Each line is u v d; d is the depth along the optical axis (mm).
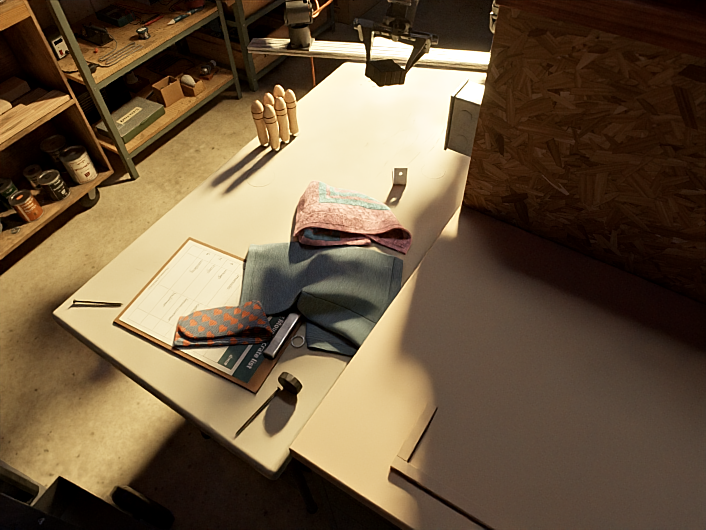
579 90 635
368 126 1238
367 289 890
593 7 556
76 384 1637
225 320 880
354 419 654
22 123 1694
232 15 2429
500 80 688
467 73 1376
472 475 604
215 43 2637
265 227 1036
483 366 695
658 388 663
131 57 1982
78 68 1827
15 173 2040
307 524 1354
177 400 805
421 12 3195
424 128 1226
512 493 589
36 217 1916
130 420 1555
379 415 656
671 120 595
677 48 536
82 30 2104
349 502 773
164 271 967
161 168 2308
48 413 1575
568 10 573
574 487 590
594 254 807
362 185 1105
